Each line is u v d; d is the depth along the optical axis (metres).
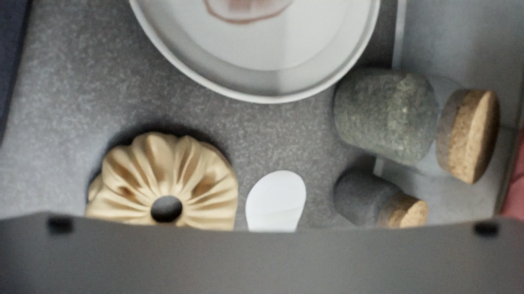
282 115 0.236
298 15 0.214
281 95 0.209
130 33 0.168
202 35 0.185
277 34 0.210
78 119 0.165
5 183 0.147
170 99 0.192
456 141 0.156
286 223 0.264
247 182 0.237
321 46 0.230
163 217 0.210
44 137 0.157
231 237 0.054
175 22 0.174
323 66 0.229
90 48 0.158
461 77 0.220
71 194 0.173
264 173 0.242
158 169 0.184
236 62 0.201
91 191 0.165
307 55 0.226
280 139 0.241
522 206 0.122
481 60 0.201
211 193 0.197
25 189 0.156
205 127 0.209
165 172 0.183
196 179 0.185
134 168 0.163
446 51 0.232
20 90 0.142
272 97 0.203
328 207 0.289
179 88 0.193
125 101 0.178
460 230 0.050
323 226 0.293
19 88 0.141
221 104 0.210
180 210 0.215
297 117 0.244
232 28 0.193
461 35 0.216
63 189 0.170
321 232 0.058
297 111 0.242
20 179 0.153
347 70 0.228
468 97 0.157
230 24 0.192
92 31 0.156
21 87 0.142
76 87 0.160
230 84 0.194
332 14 0.228
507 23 0.174
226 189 0.201
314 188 0.273
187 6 0.175
